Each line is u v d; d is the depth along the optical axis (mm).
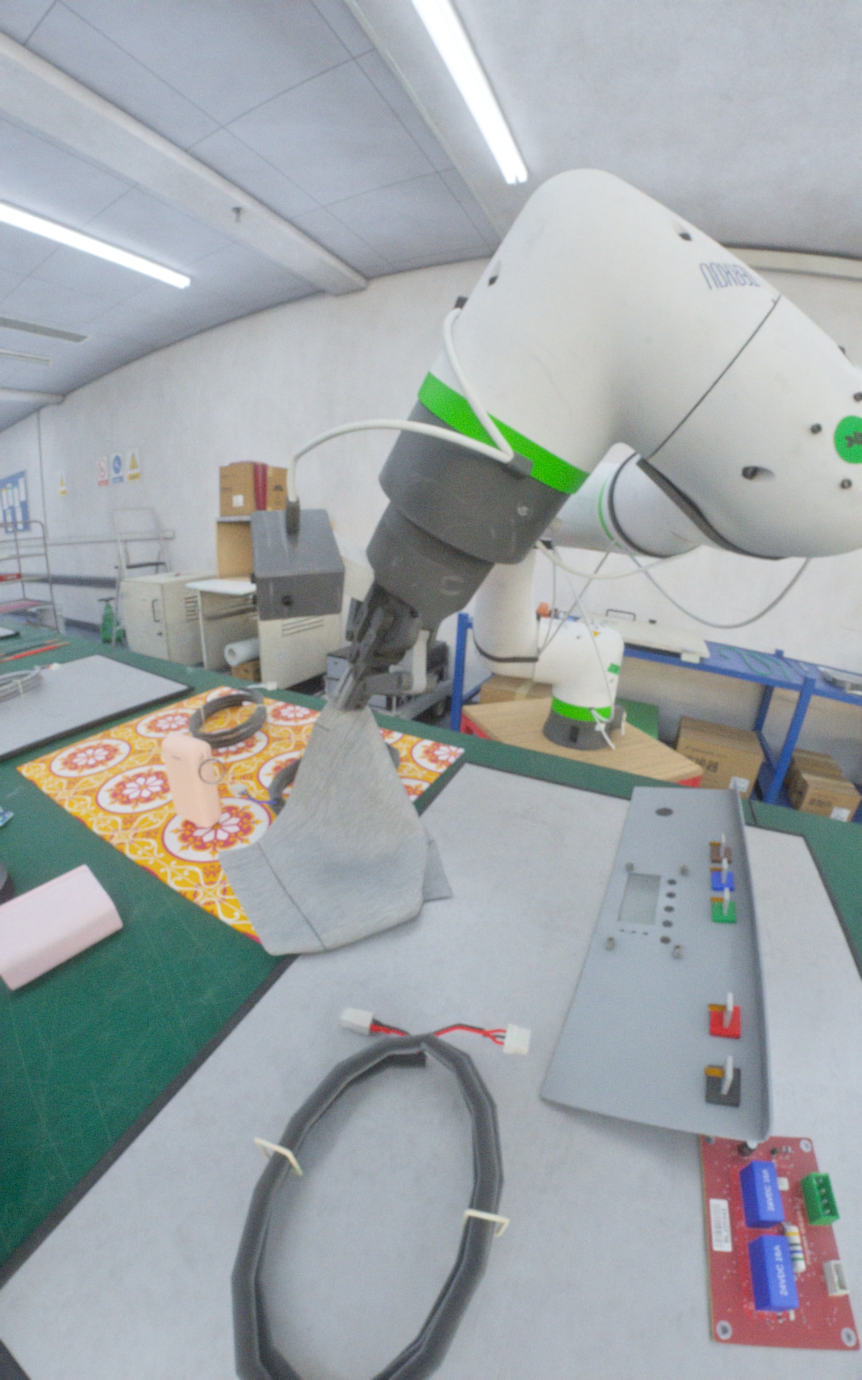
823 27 502
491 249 1834
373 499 2668
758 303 133
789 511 172
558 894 381
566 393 173
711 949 293
